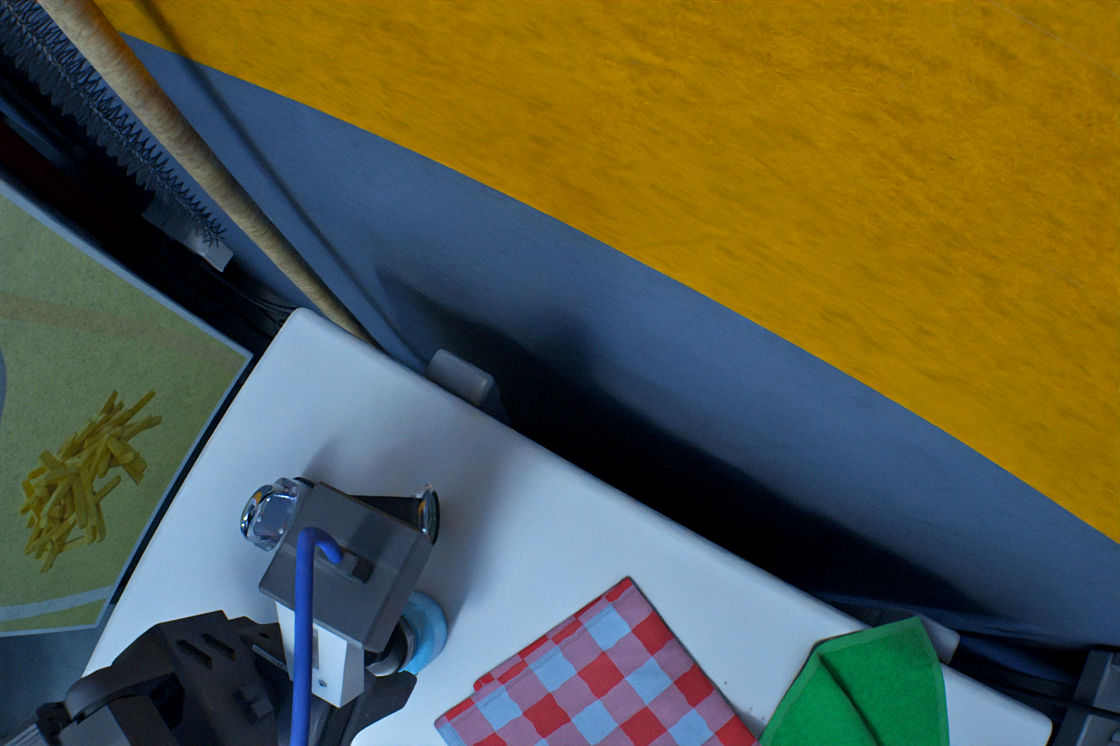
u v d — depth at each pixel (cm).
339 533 18.0
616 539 36.3
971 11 8.8
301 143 34.6
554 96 18.6
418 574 19.3
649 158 19.1
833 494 40.3
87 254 70.0
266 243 45.8
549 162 22.6
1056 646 43.0
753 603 35.0
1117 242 10.7
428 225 36.2
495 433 38.3
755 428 37.1
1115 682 32.5
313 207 46.7
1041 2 7.7
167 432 104.0
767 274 21.3
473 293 44.3
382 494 37.2
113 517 97.6
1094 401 15.6
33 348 67.2
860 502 38.5
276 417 38.7
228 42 26.4
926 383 21.3
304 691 12.1
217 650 18.3
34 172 104.6
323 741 19.7
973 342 17.4
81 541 90.9
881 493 34.7
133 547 106.9
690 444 49.6
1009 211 12.3
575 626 34.5
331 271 67.7
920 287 16.9
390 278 54.5
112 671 13.5
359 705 22.1
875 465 31.4
